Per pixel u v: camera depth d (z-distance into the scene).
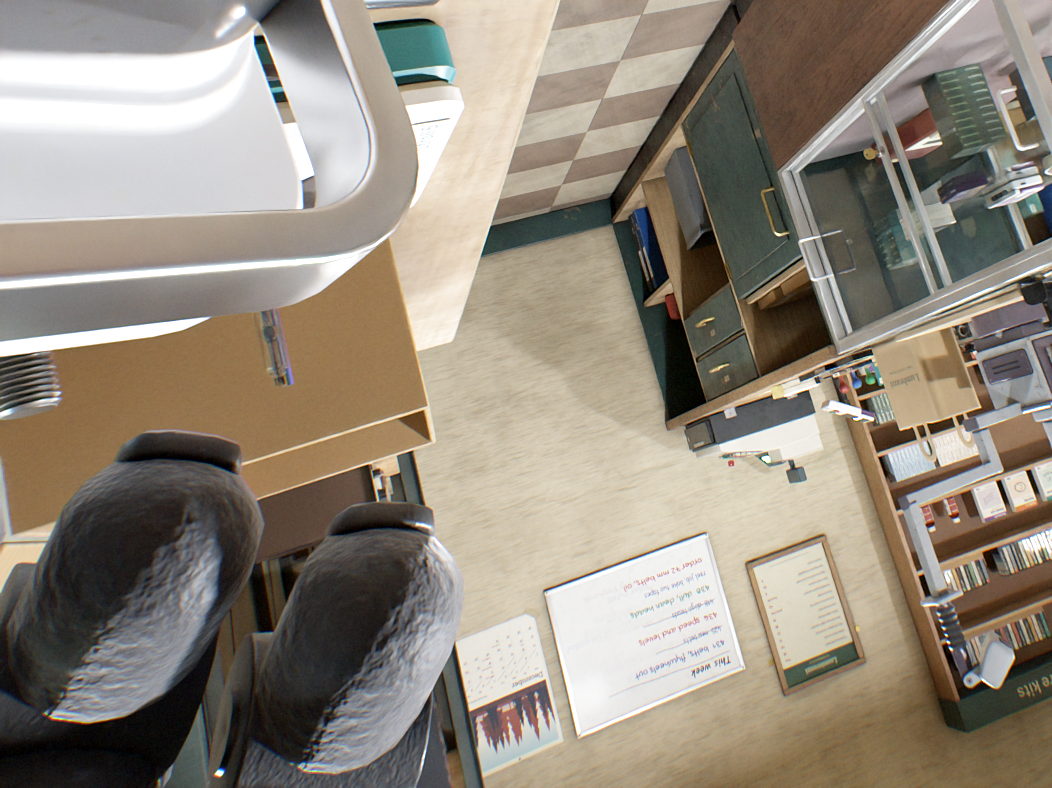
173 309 0.104
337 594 0.103
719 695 4.324
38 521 0.533
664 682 4.279
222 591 0.100
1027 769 4.535
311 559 0.107
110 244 0.095
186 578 0.097
